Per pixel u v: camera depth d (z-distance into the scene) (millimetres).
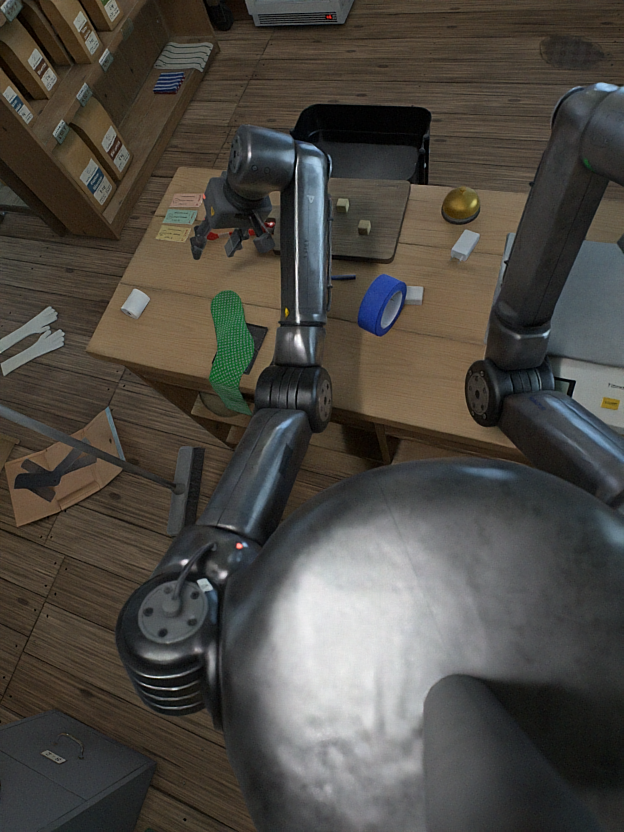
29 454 2177
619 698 295
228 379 1013
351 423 1118
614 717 292
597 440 504
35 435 2207
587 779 283
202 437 2026
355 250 1052
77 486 2038
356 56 2708
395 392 934
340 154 1522
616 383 782
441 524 356
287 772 317
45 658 1820
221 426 1824
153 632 396
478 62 2495
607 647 306
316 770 313
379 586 348
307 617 351
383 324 964
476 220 1041
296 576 365
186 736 1625
